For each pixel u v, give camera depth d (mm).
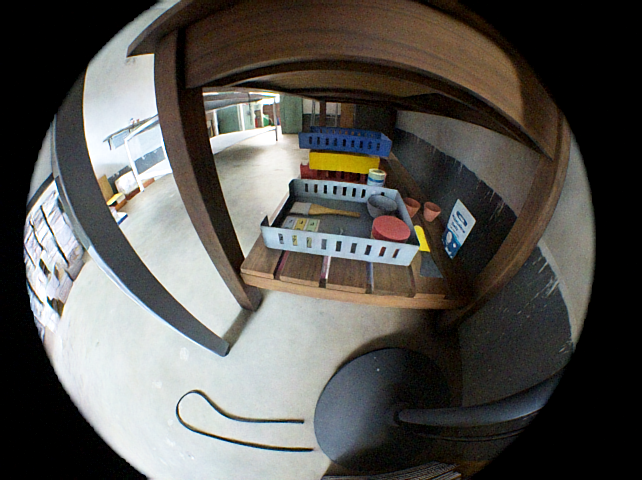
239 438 235
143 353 359
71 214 284
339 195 612
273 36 96
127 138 996
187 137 189
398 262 394
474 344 324
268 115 4754
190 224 919
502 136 233
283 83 382
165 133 178
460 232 367
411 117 998
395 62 101
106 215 112
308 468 175
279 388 367
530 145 106
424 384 309
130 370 285
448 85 137
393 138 1412
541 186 101
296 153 1913
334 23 78
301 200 619
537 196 118
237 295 482
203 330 327
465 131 427
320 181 591
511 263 201
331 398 328
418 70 103
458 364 346
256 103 3779
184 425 216
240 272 417
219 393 333
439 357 384
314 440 250
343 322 517
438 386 297
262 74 193
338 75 279
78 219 68
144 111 1321
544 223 114
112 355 288
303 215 550
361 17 65
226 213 337
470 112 292
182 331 260
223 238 339
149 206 1179
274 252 440
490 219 359
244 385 364
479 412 60
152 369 327
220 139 2130
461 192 527
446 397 263
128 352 335
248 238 814
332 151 888
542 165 84
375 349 443
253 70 187
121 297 507
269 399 340
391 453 172
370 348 447
